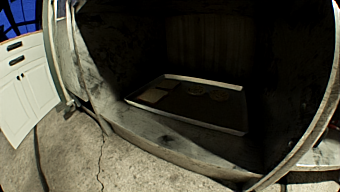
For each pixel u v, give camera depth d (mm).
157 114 403
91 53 332
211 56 658
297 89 125
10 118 216
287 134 136
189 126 343
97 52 353
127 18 420
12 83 244
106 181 292
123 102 485
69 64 333
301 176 166
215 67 679
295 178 178
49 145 369
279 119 185
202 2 330
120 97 513
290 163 119
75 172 291
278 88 215
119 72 477
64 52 326
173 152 272
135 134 324
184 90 546
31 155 258
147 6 371
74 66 308
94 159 366
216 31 566
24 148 266
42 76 582
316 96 68
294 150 102
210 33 589
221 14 491
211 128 317
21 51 286
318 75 63
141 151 422
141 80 623
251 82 563
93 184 270
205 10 451
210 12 482
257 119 333
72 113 654
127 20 424
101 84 406
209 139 292
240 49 547
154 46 652
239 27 487
